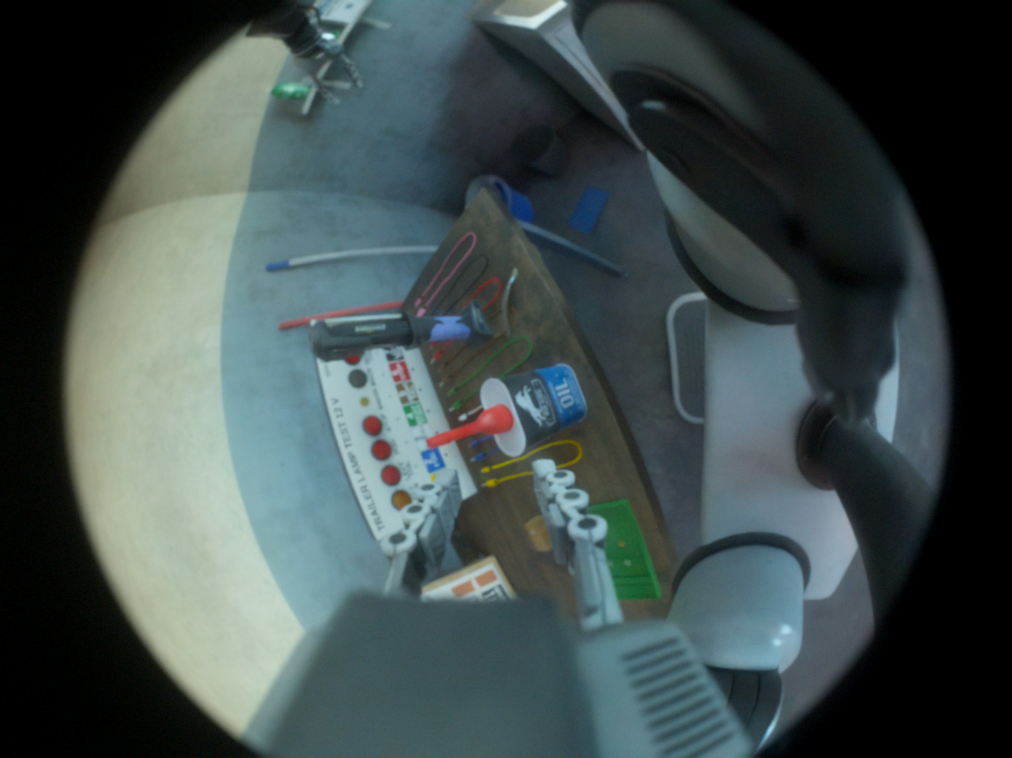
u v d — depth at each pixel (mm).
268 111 393
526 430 340
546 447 525
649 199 987
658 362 1148
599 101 669
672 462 1160
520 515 612
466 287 600
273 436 580
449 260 626
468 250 576
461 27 404
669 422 1151
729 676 64
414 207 1389
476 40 493
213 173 442
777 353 143
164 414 338
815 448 115
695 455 1075
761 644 70
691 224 103
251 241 671
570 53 393
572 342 449
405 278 1129
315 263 854
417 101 745
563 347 463
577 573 76
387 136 871
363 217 1103
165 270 372
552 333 473
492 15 320
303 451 627
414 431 667
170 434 341
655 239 1028
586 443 463
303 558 498
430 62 556
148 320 318
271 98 345
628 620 437
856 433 70
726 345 174
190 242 458
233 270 601
